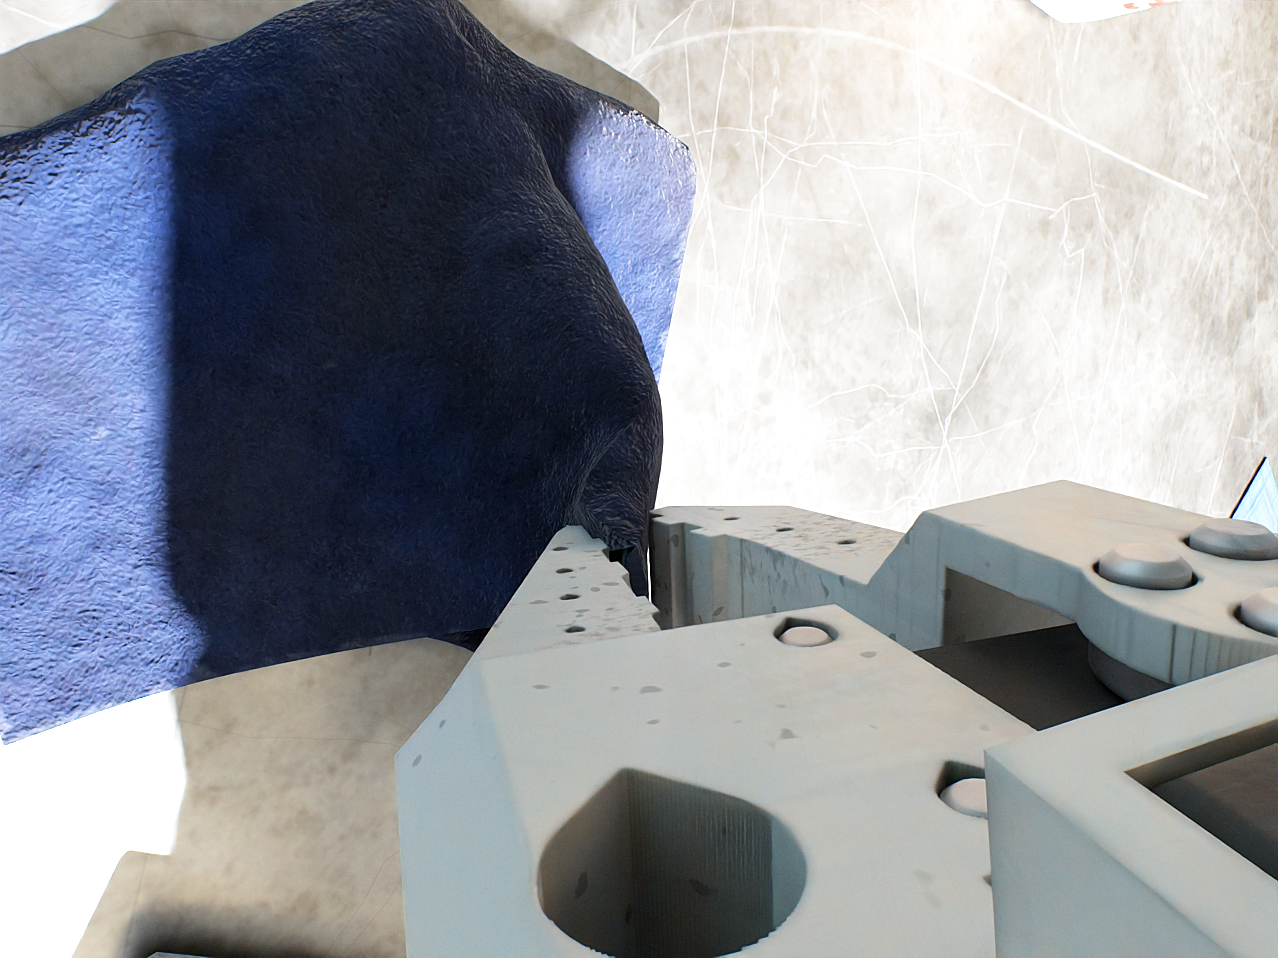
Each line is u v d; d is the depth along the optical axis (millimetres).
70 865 143
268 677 156
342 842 167
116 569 137
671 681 61
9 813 138
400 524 144
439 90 135
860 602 92
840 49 207
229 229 130
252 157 129
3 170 117
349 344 139
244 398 137
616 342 137
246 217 131
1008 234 249
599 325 137
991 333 251
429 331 140
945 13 224
